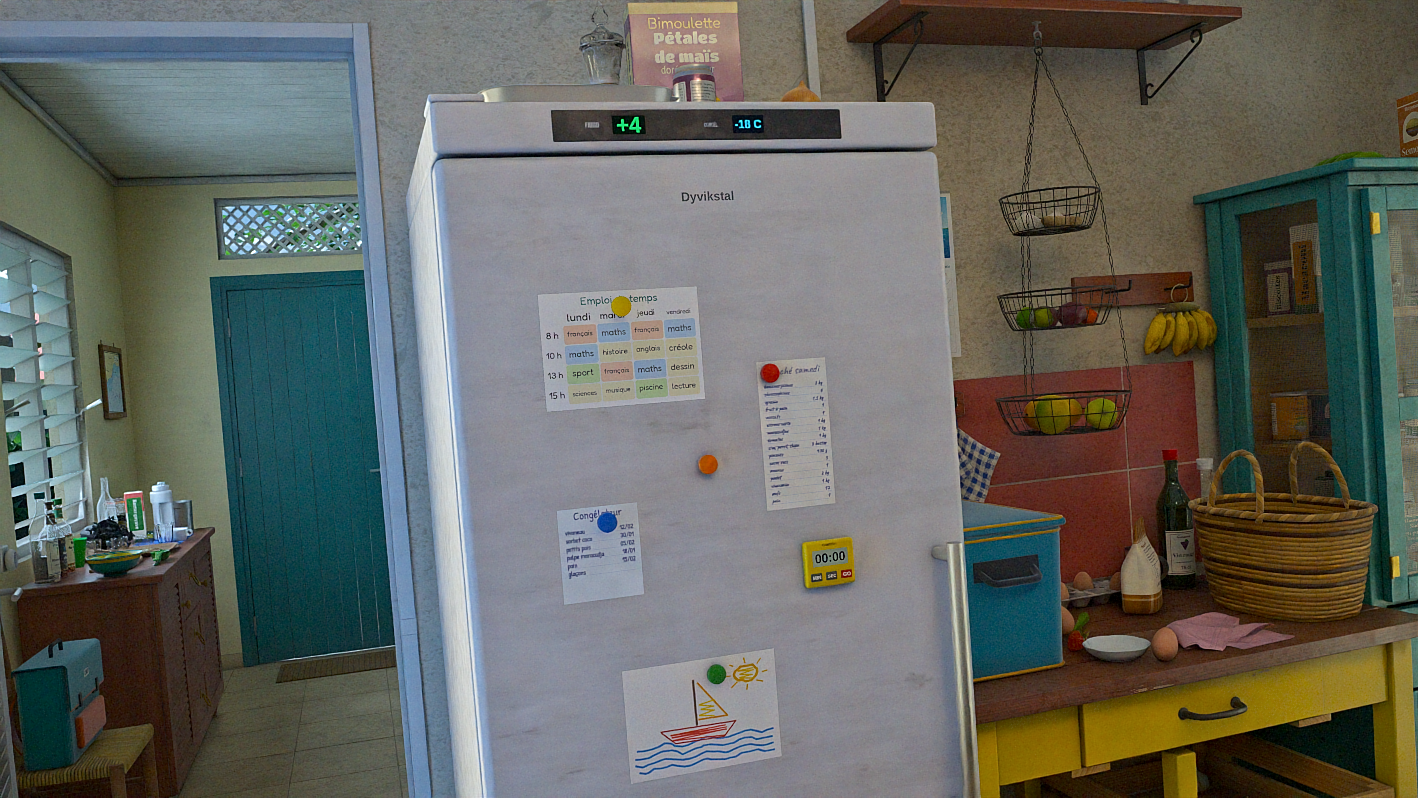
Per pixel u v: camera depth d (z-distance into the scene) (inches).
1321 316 89.18
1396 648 79.14
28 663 123.55
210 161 224.57
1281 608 81.50
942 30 88.97
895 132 61.56
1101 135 97.92
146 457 235.97
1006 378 94.80
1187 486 100.42
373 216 79.67
